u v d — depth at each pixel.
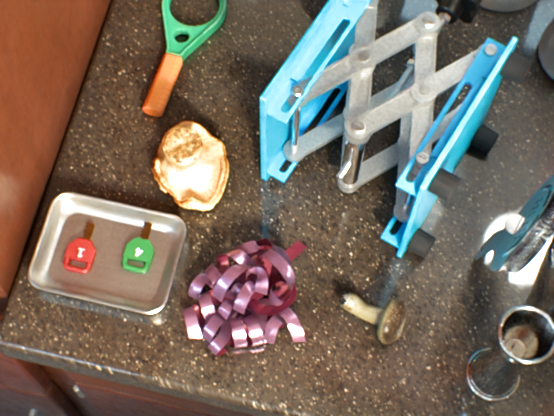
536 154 0.928
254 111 0.942
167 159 0.889
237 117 0.940
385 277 0.885
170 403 1.049
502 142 0.932
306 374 0.853
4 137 0.790
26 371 1.086
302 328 0.868
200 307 0.874
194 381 0.850
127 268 0.877
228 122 0.938
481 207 0.909
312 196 0.912
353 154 0.821
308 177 0.918
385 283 0.883
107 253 0.887
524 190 0.915
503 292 0.880
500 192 0.914
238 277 0.876
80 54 0.933
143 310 0.854
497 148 0.930
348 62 0.817
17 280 0.882
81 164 0.922
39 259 0.877
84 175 0.918
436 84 0.808
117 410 1.167
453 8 0.884
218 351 0.849
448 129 0.789
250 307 0.863
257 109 0.943
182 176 0.892
